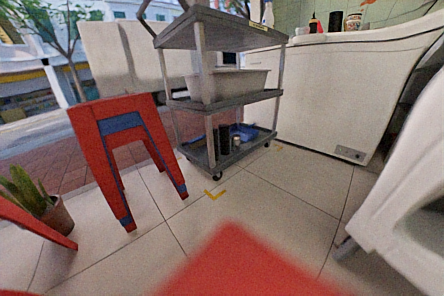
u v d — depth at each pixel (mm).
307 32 806
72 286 378
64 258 464
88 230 591
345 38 610
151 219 644
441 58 649
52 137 2202
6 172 1158
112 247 522
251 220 599
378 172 748
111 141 452
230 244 117
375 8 749
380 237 252
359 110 701
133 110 464
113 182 479
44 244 508
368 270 345
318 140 963
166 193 794
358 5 806
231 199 718
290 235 517
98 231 588
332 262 401
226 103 608
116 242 542
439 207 253
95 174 435
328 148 925
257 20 1292
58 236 440
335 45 664
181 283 93
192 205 704
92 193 827
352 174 775
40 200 503
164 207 704
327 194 670
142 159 1177
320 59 759
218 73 598
